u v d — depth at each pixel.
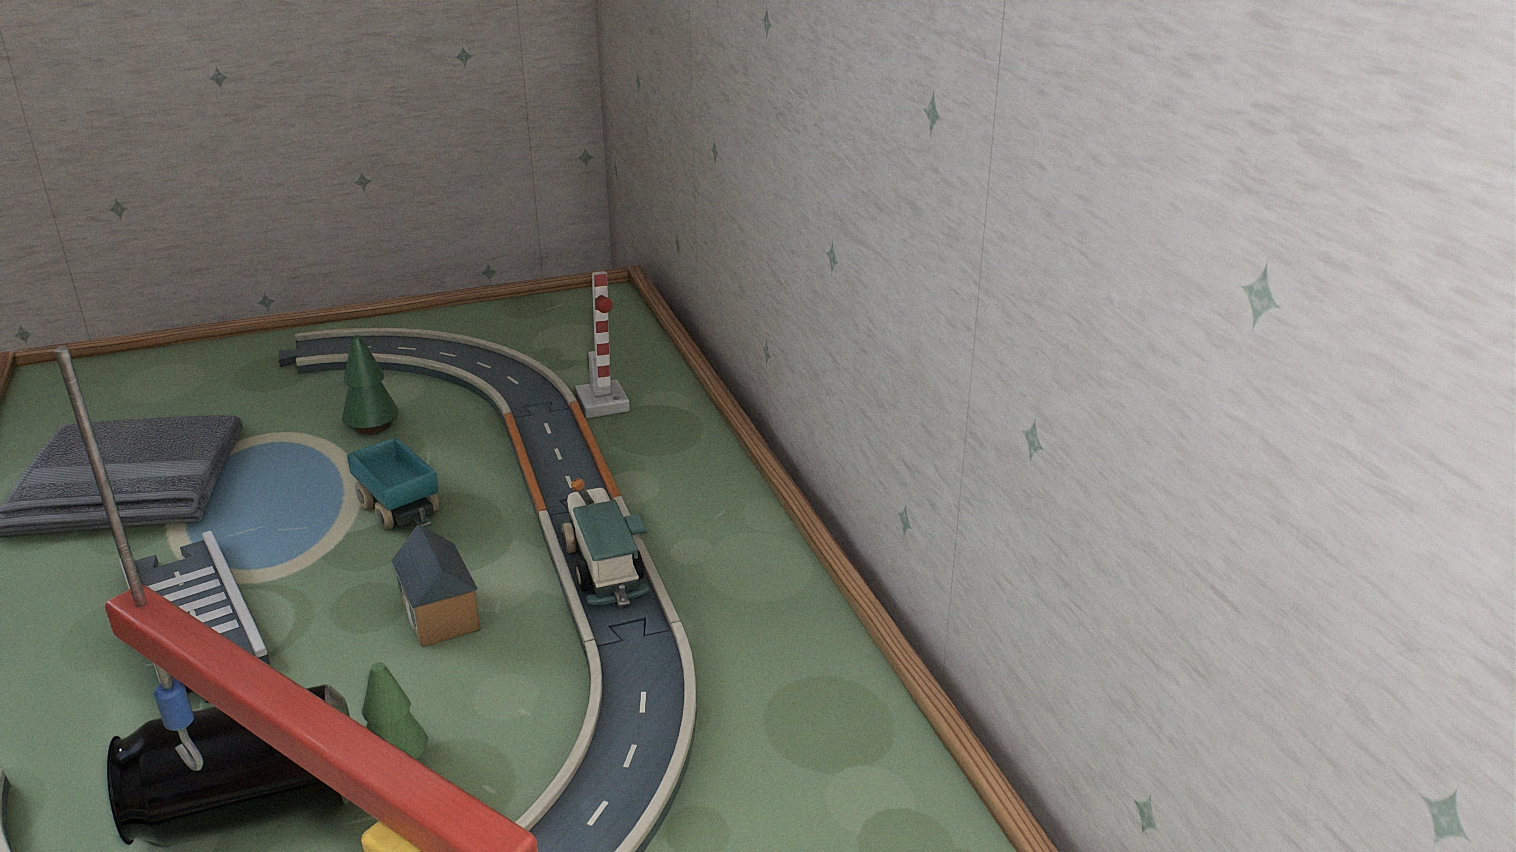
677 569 0.860
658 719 0.716
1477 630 0.370
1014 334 0.612
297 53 1.321
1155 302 0.498
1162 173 0.479
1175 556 0.514
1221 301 0.459
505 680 0.758
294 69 1.327
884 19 0.692
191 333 1.191
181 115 1.311
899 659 0.757
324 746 0.406
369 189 1.415
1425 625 0.390
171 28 1.268
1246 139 0.431
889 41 0.691
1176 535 0.511
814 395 0.912
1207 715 0.511
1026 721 0.671
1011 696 0.683
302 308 1.454
